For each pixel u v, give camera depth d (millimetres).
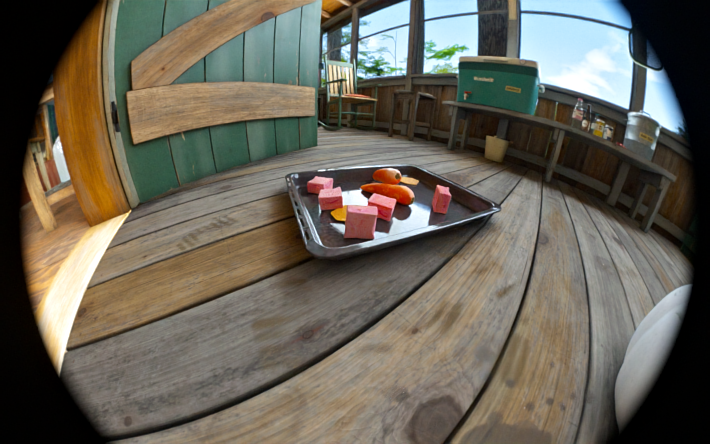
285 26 600
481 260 294
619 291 173
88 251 187
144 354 105
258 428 90
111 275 172
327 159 863
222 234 321
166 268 223
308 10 643
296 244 315
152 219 342
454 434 92
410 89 1977
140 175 367
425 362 155
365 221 319
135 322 131
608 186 770
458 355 158
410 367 152
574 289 210
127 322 125
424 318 203
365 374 146
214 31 369
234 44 469
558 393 89
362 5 1921
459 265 284
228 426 83
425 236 338
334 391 130
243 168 726
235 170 702
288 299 218
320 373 144
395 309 215
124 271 190
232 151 657
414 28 1579
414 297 231
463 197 498
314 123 1028
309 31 719
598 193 875
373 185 504
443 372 144
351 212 311
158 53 261
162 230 309
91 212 254
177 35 278
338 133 2046
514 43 960
